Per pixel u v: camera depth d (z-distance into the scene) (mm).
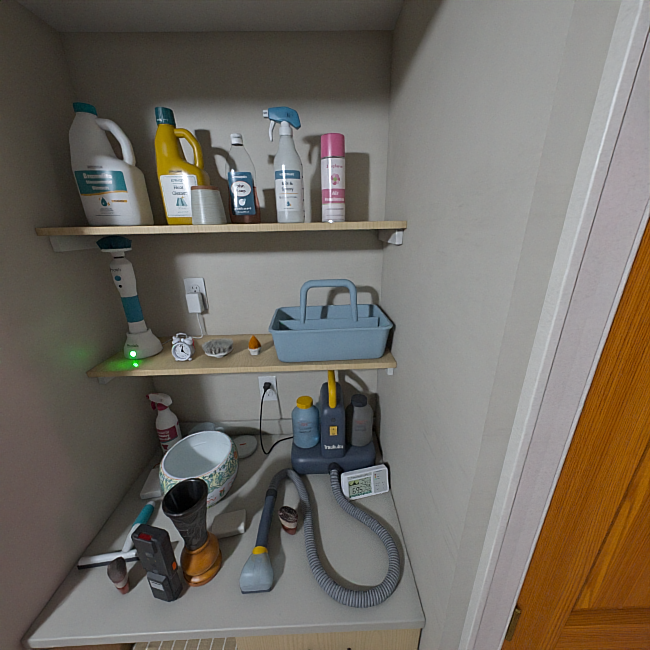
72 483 767
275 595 693
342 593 671
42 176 708
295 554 777
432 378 567
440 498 544
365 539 810
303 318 897
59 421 734
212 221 713
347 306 1023
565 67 253
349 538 814
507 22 321
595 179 267
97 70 796
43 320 699
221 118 841
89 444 825
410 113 656
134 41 777
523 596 522
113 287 936
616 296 317
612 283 310
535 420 361
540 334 334
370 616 653
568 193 288
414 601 677
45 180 716
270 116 699
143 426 1070
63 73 777
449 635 560
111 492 904
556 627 559
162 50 785
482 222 378
